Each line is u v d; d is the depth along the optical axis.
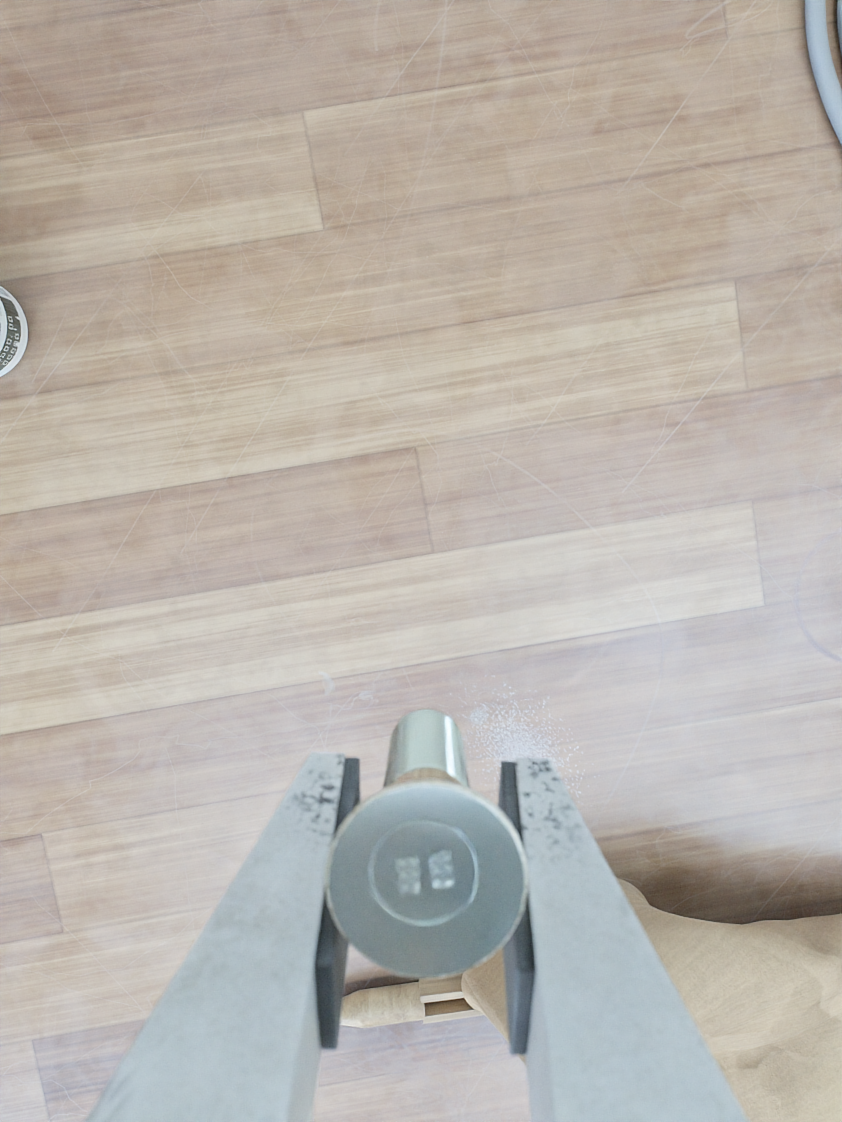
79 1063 0.348
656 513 0.331
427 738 0.123
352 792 0.113
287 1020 0.084
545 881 0.099
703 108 0.315
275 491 0.326
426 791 0.090
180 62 0.308
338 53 0.309
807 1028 0.335
